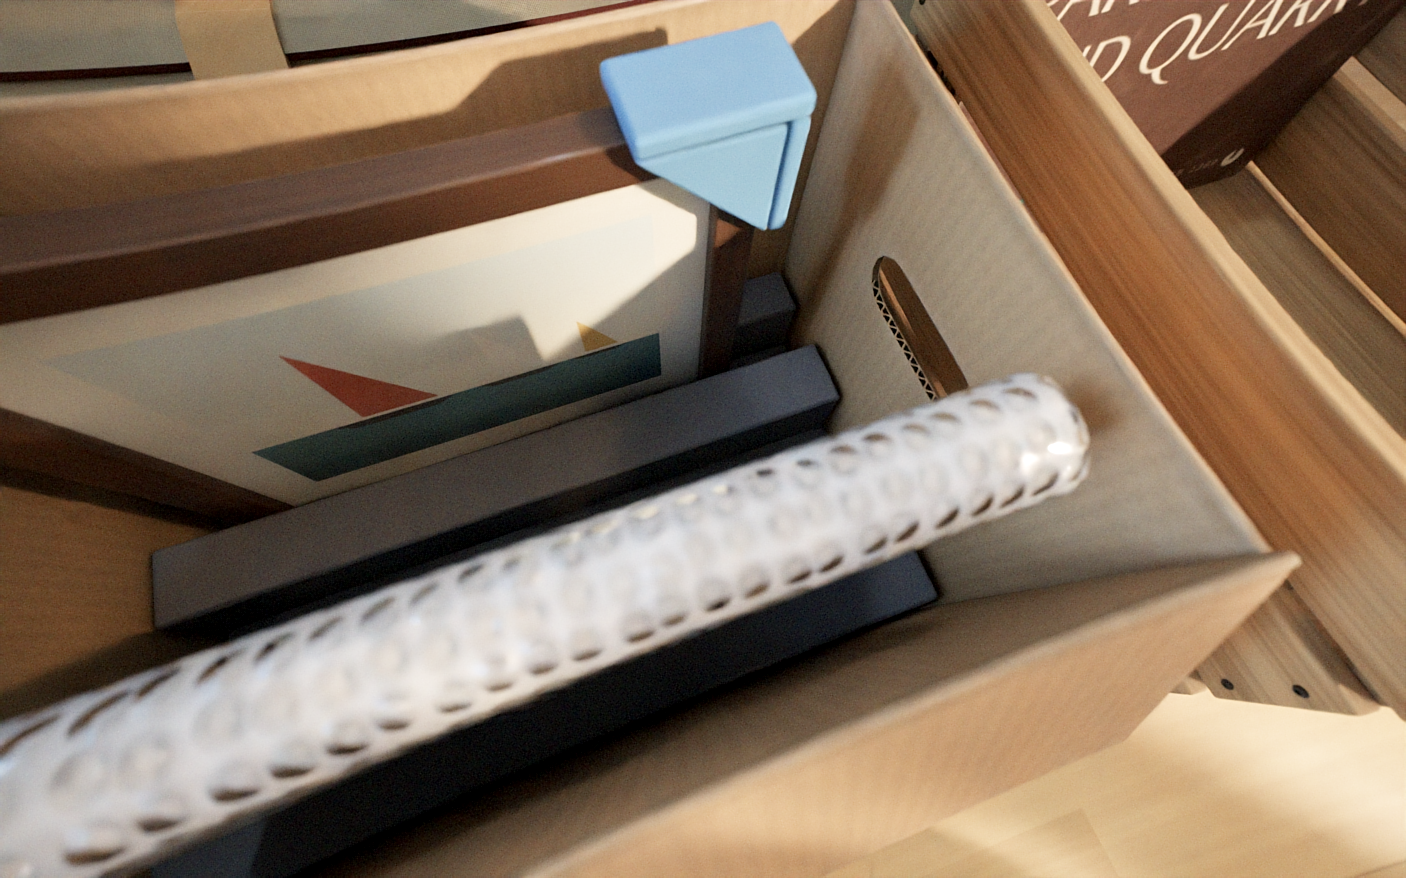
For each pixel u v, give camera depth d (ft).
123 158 0.689
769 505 0.487
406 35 1.271
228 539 1.084
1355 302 1.612
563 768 0.886
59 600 0.932
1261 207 1.715
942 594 1.125
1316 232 1.651
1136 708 0.686
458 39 1.310
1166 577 0.573
